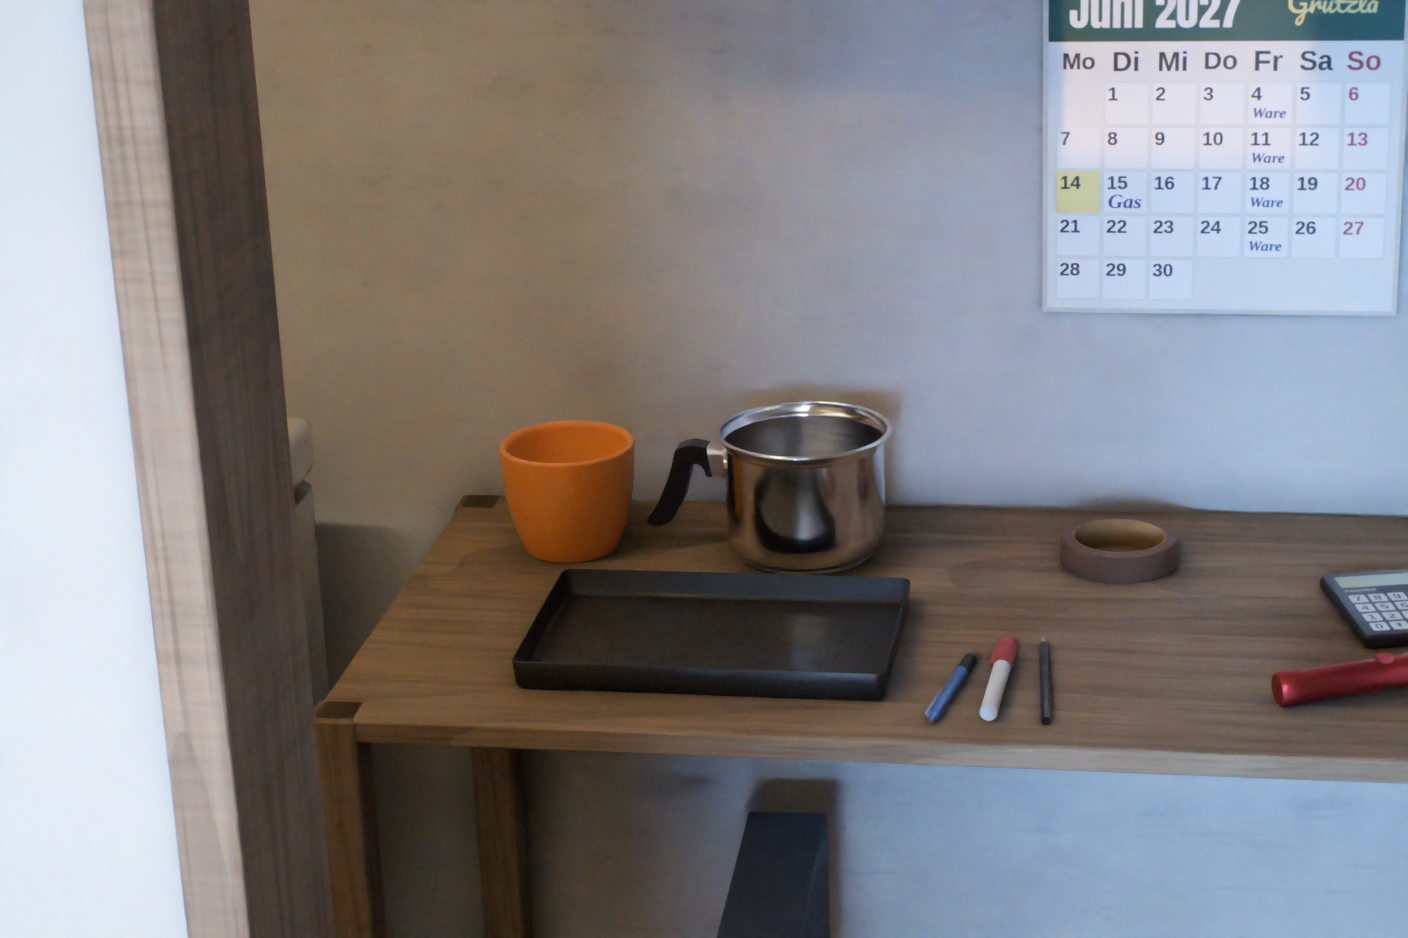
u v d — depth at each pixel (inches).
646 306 102.98
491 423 105.59
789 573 97.13
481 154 102.05
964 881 108.82
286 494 41.19
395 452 106.65
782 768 108.47
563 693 88.93
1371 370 99.28
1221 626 91.90
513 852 109.46
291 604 41.54
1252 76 96.26
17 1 36.08
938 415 102.53
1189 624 92.16
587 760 109.77
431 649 92.59
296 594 41.76
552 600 94.33
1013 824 107.64
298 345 105.82
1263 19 95.54
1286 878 106.51
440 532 107.48
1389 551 97.41
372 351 105.40
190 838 39.56
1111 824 106.96
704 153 100.64
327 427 106.77
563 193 102.03
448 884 112.73
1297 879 106.44
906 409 102.66
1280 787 105.28
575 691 89.04
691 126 100.38
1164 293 99.36
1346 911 106.56
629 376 104.02
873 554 98.96
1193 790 105.91
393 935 113.98
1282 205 97.59
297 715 41.93
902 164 99.57
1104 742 84.15
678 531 101.76
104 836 40.16
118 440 37.98
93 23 35.68
